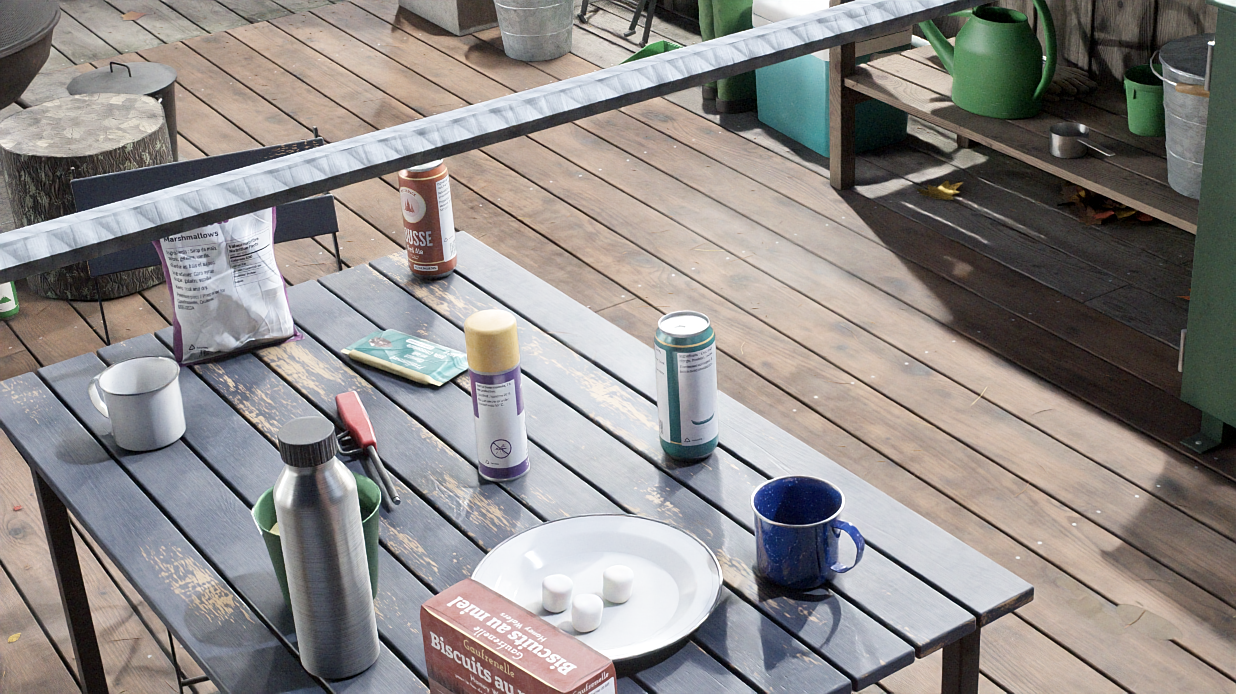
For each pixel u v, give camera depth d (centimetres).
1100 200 430.0
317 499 168.8
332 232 292.6
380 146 25.4
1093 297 393.1
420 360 230.1
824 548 184.4
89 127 415.1
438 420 219.6
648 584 188.2
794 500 191.0
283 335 238.1
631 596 186.6
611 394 222.8
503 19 537.1
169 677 297.6
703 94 505.8
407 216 248.5
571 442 213.8
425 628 167.0
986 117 409.0
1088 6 423.4
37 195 407.4
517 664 158.3
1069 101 414.5
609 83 27.0
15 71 463.1
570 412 219.7
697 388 203.4
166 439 217.1
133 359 220.5
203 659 182.1
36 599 318.4
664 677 175.6
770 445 210.6
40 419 225.3
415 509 203.3
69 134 412.0
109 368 218.7
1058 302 392.0
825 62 453.8
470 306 245.1
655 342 203.2
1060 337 379.4
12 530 337.8
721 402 219.6
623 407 220.0
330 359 234.5
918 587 185.7
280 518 171.0
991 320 386.7
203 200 24.2
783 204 443.2
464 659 163.9
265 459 214.1
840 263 413.9
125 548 199.8
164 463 214.7
